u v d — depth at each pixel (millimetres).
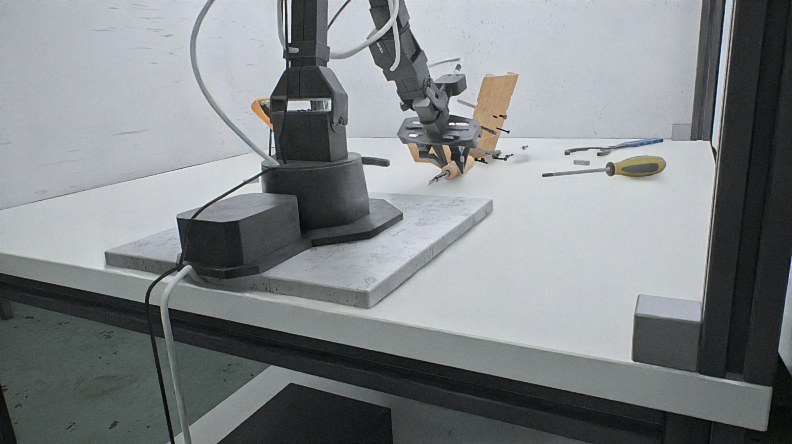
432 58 1575
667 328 352
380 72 1661
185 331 595
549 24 1408
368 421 1181
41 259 673
